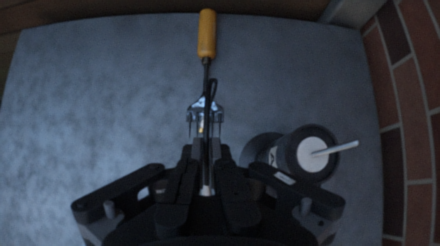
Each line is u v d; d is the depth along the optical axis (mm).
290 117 402
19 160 338
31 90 372
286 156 227
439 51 283
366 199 378
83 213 90
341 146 176
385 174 432
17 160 338
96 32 410
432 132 308
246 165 368
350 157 394
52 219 322
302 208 105
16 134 349
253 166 138
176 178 114
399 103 399
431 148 309
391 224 386
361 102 422
